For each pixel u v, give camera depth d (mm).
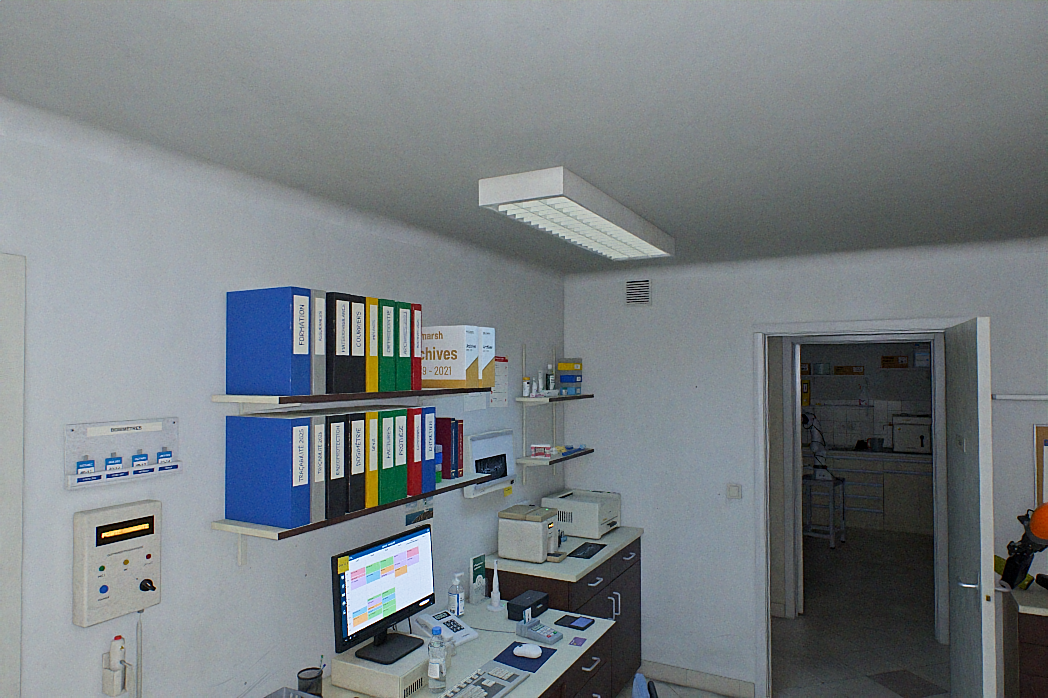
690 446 3875
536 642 2692
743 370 3741
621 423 4077
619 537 3745
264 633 2162
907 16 1156
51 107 1544
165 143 1790
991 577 2448
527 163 1973
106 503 1724
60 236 1634
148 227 1833
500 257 3513
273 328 1926
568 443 4243
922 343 7875
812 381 8436
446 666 2432
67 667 1636
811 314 3578
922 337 4523
